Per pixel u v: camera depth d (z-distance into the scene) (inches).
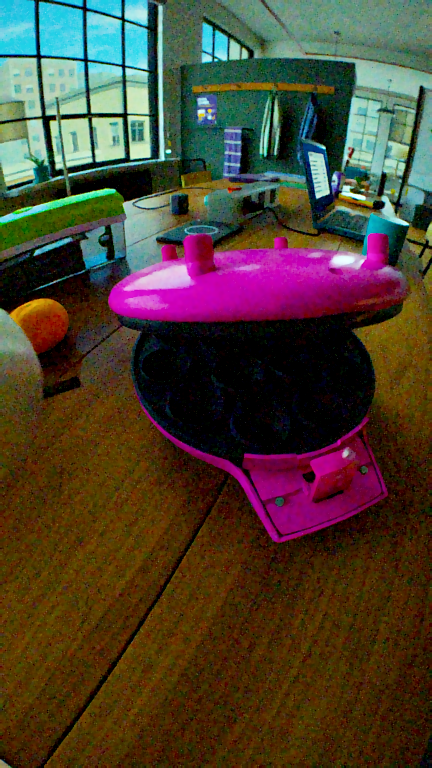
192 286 4.63
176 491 7.34
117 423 8.89
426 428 8.86
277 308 4.21
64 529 6.29
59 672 3.74
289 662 4.27
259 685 3.92
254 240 22.28
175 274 5.17
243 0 74.45
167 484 7.48
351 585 5.46
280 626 4.89
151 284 5.18
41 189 70.02
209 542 6.37
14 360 2.82
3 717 2.56
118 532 6.41
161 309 4.78
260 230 24.67
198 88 92.53
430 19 51.95
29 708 2.92
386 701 3.26
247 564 5.98
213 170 118.50
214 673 4.13
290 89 80.46
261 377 8.44
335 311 4.45
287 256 5.15
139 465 7.85
